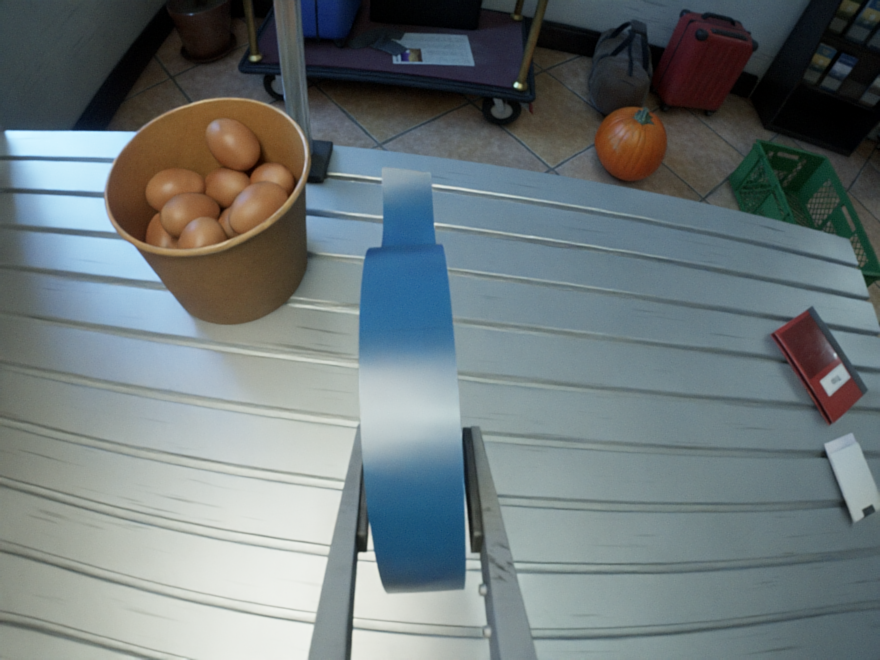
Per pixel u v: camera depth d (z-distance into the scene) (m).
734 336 0.564
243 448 0.442
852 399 0.533
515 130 1.991
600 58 1.975
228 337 0.489
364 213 0.579
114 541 0.385
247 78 1.976
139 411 0.442
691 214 0.647
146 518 0.410
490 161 1.890
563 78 2.208
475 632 0.404
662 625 0.410
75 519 0.386
